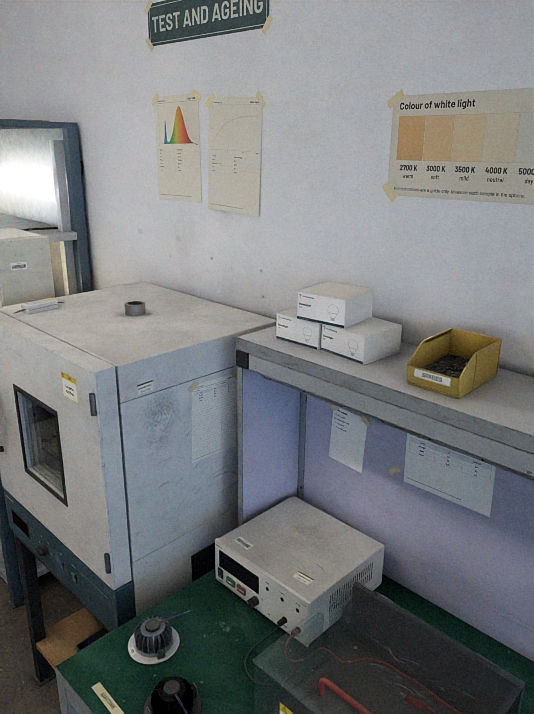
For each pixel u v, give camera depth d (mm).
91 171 2166
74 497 1479
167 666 1244
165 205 1902
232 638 1316
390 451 1412
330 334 1271
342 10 1300
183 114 1742
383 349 1251
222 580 1459
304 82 1414
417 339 1354
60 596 2489
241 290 1738
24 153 2444
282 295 1625
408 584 1466
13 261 1812
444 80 1177
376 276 1394
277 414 1534
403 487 1409
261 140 1552
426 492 1365
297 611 1275
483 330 1237
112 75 1945
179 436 1467
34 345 1442
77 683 1203
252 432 1481
